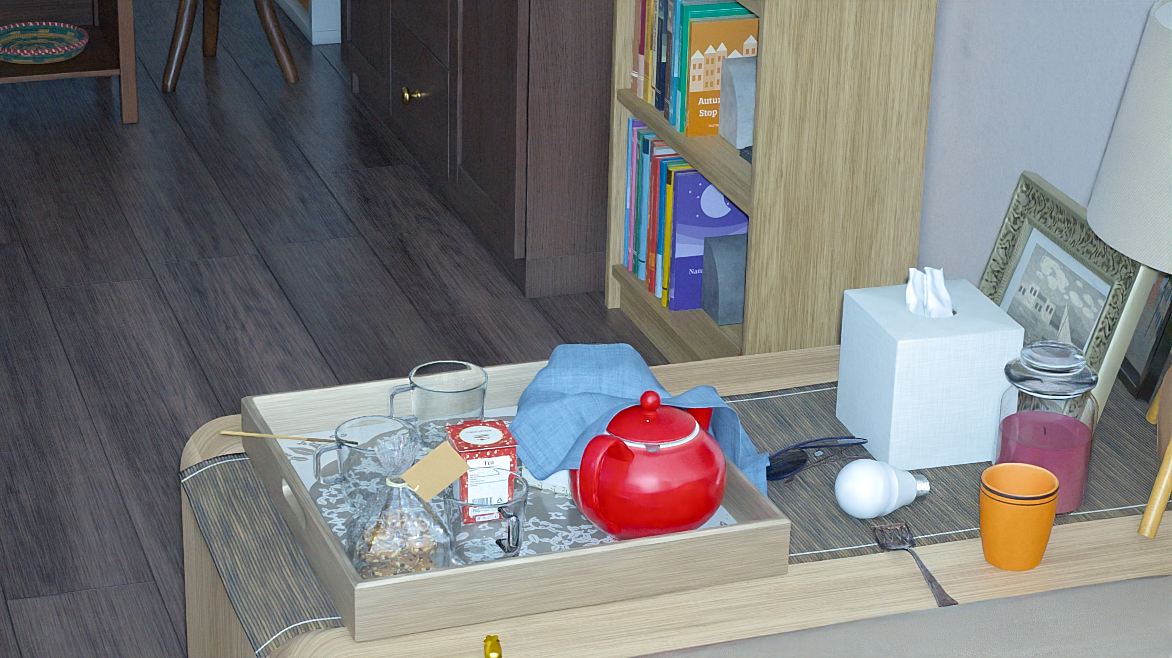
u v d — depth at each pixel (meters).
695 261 4.033
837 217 3.658
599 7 4.140
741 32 3.867
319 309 4.232
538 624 2.369
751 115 3.841
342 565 2.343
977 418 2.682
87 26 5.314
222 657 2.645
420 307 4.250
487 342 4.121
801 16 3.520
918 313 2.708
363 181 4.812
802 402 2.835
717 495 2.469
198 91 5.295
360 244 4.510
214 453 2.707
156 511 3.549
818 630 2.077
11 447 3.725
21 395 3.892
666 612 2.395
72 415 3.830
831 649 2.045
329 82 5.372
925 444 2.676
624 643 2.341
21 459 3.689
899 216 3.691
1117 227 2.479
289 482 2.504
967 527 2.566
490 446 2.500
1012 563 2.479
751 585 2.448
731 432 2.560
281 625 2.360
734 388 2.870
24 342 4.078
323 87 5.339
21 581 3.356
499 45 4.243
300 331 4.145
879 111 3.616
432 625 2.348
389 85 4.930
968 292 2.746
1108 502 2.625
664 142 4.082
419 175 4.850
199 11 5.841
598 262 4.314
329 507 2.549
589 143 4.225
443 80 4.561
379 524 2.375
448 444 2.331
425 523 2.381
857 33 3.558
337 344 4.100
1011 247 2.867
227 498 2.591
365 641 2.333
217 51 5.557
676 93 3.932
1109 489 2.653
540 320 4.211
